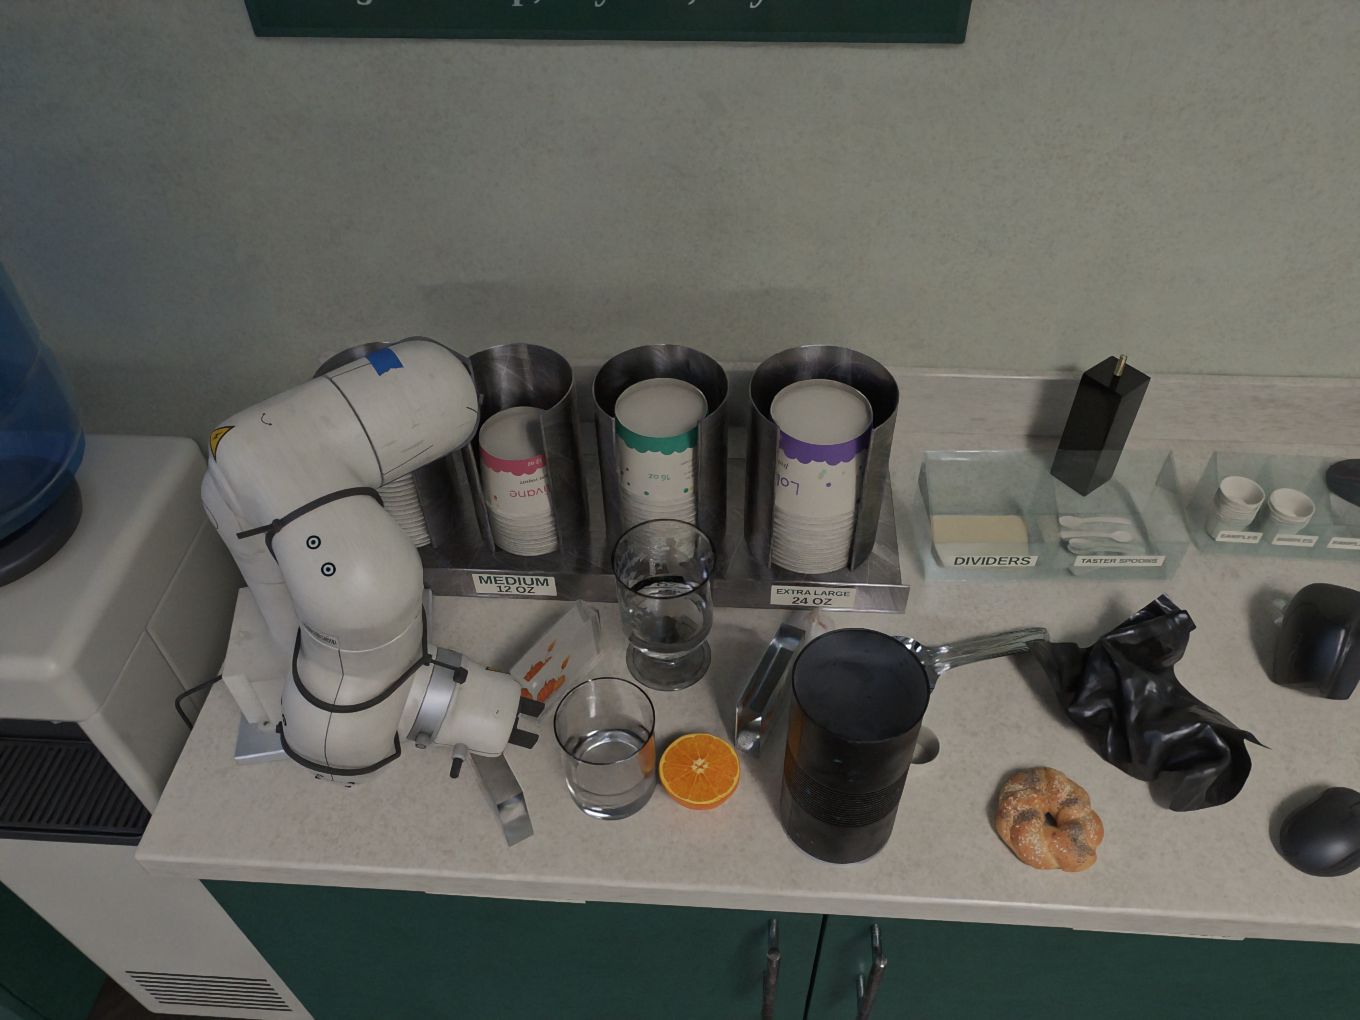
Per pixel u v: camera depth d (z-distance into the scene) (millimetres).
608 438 979
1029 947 949
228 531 793
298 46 969
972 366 1189
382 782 918
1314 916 821
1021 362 1180
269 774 925
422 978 1111
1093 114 968
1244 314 1115
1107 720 932
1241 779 889
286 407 614
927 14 901
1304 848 837
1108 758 921
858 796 770
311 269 1150
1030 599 1055
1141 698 911
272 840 880
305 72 987
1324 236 1043
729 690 982
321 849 874
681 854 866
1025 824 851
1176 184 1013
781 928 954
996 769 918
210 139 1044
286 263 1146
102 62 993
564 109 997
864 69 951
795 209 1059
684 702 973
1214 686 977
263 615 887
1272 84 938
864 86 963
